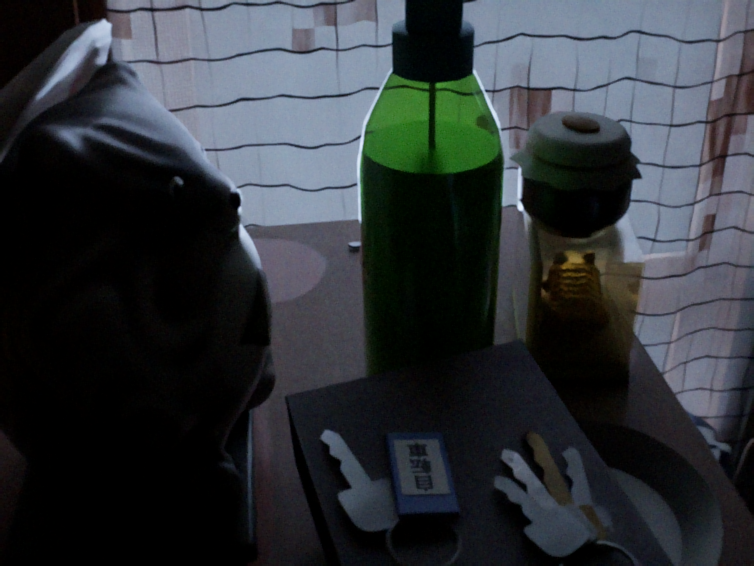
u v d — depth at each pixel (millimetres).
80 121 304
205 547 340
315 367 489
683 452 425
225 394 337
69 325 286
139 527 348
